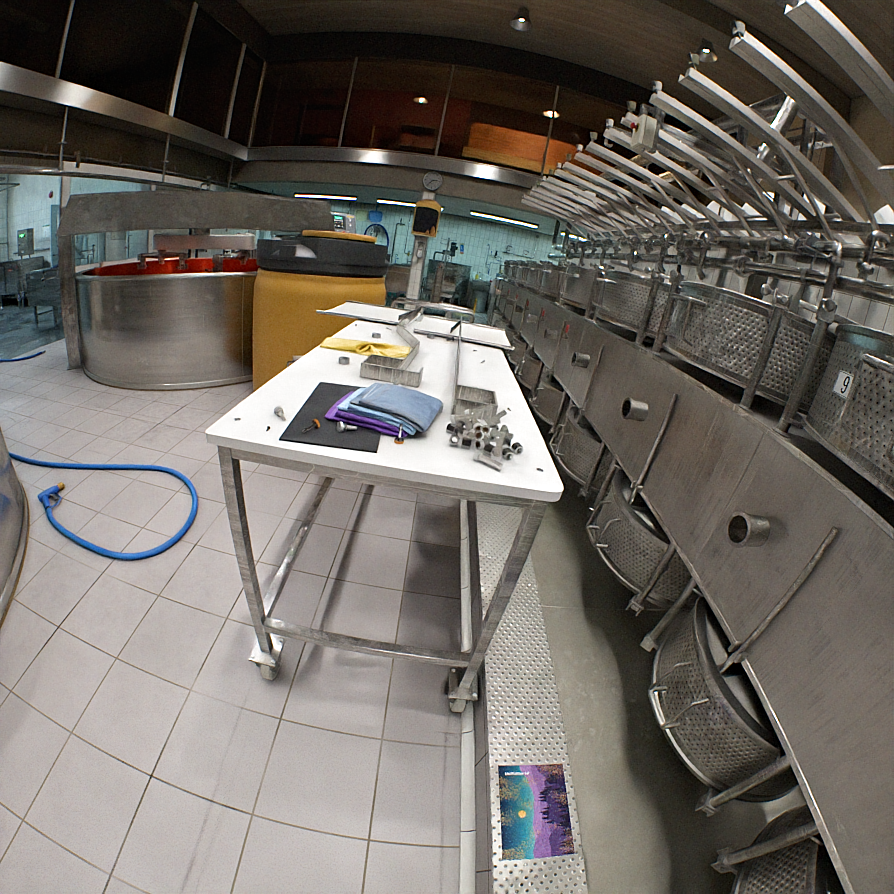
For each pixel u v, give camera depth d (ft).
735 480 2.564
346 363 3.463
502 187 19.651
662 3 7.373
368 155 18.845
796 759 1.209
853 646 1.184
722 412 2.836
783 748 1.335
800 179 3.494
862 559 1.298
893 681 0.860
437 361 4.055
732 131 5.962
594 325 6.072
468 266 28.460
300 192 24.636
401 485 2.129
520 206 20.122
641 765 2.669
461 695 3.070
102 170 9.712
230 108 14.958
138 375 8.060
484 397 3.067
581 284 6.779
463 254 30.827
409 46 15.535
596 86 16.177
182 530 4.567
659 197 8.317
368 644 2.925
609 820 2.182
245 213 10.268
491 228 29.716
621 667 3.796
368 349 3.991
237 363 9.349
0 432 3.397
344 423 2.271
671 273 3.690
